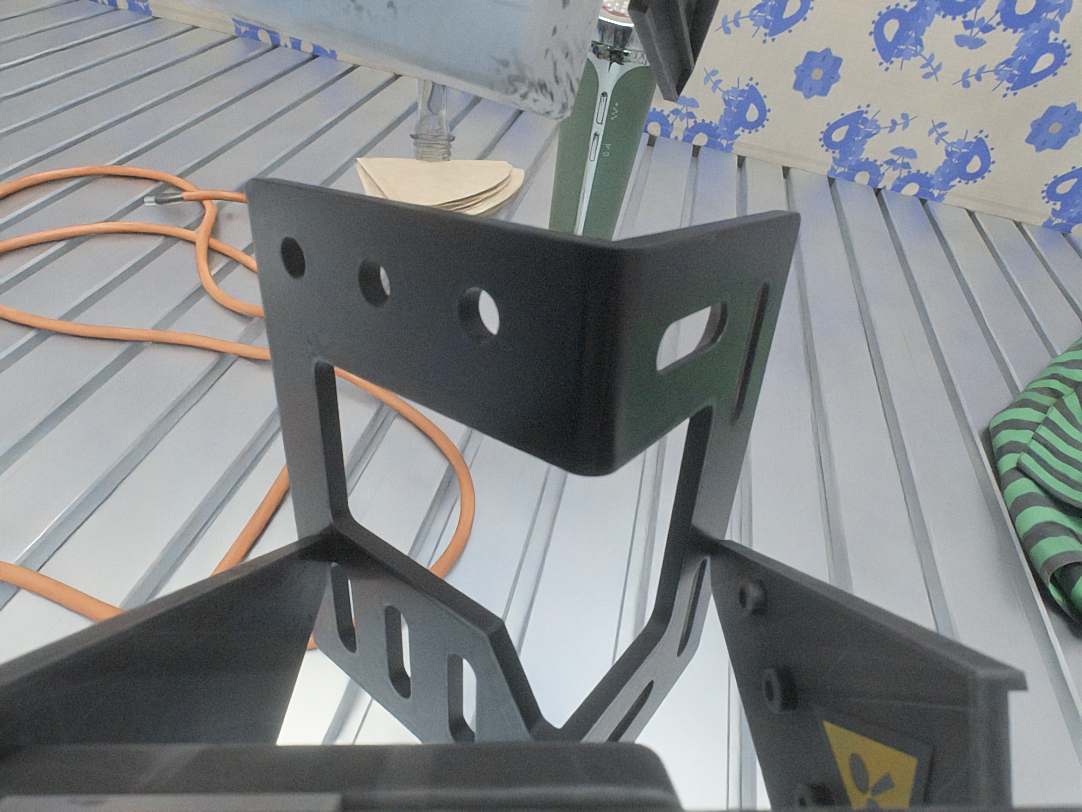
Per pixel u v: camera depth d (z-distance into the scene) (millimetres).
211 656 75
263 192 92
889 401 373
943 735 54
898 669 61
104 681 56
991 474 335
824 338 403
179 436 276
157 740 64
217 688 77
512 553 258
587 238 61
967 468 335
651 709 124
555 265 62
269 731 93
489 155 551
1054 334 448
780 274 100
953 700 53
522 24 75
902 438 347
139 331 310
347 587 125
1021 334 441
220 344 312
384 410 311
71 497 248
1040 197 568
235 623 81
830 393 363
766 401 350
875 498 309
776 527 288
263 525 247
